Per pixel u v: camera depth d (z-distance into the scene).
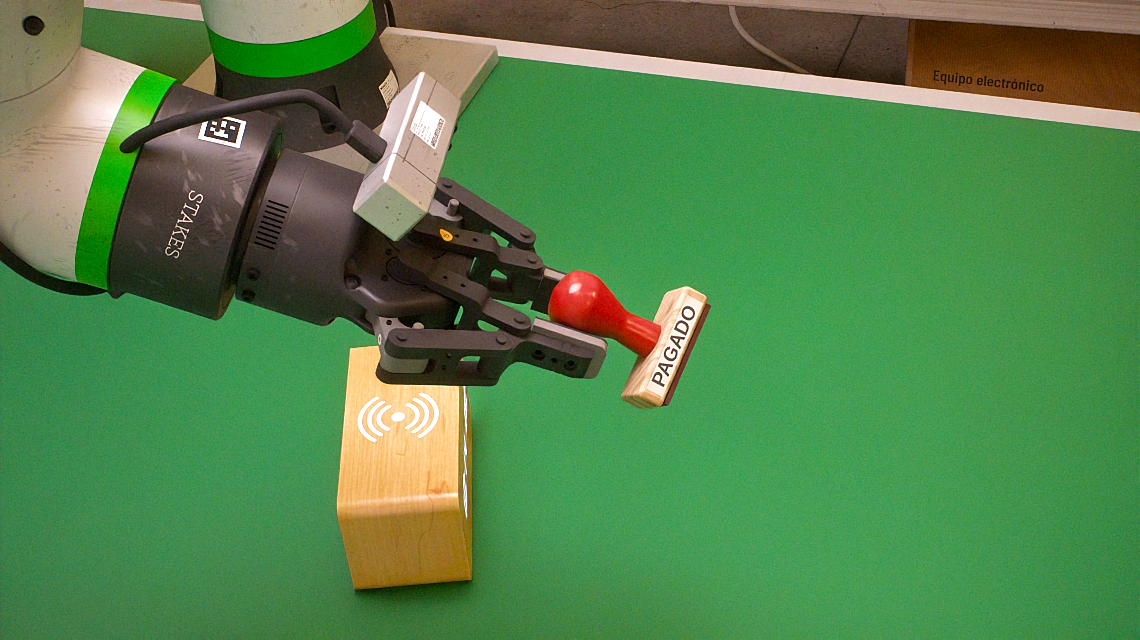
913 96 1.377
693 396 1.107
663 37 2.869
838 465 1.047
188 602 0.997
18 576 1.024
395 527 0.956
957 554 0.983
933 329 1.142
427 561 0.975
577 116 1.385
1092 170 1.273
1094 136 1.308
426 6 3.016
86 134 0.721
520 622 0.967
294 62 1.298
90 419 1.133
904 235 1.227
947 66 2.451
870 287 1.183
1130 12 2.182
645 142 1.347
